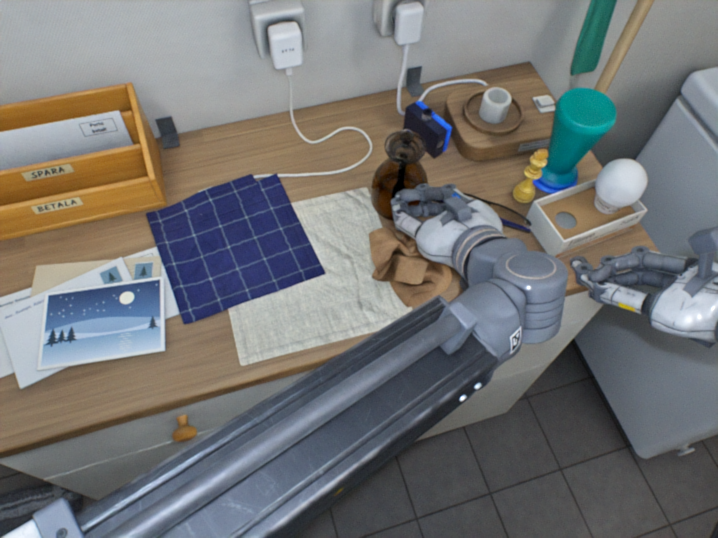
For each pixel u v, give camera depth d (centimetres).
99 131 73.5
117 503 29.7
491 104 81.6
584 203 77.4
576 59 90.9
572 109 71.4
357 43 82.7
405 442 39.5
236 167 83.2
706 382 113.4
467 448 147.7
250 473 32.2
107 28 69.4
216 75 80.0
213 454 32.4
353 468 33.8
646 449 139.4
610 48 100.3
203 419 79.5
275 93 85.9
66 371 66.9
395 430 35.8
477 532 137.6
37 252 75.1
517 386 123.2
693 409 119.1
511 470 145.1
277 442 30.0
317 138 86.4
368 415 36.1
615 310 137.1
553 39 94.1
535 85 88.6
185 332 69.8
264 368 67.6
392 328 40.8
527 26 89.9
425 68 90.9
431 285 70.3
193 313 70.1
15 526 135.3
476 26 86.7
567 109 71.3
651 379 130.3
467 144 82.4
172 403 65.6
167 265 74.0
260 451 29.4
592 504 141.4
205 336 69.6
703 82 96.9
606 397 151.0
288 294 72.5
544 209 76.7
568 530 138.2
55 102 72.6
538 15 88.7
